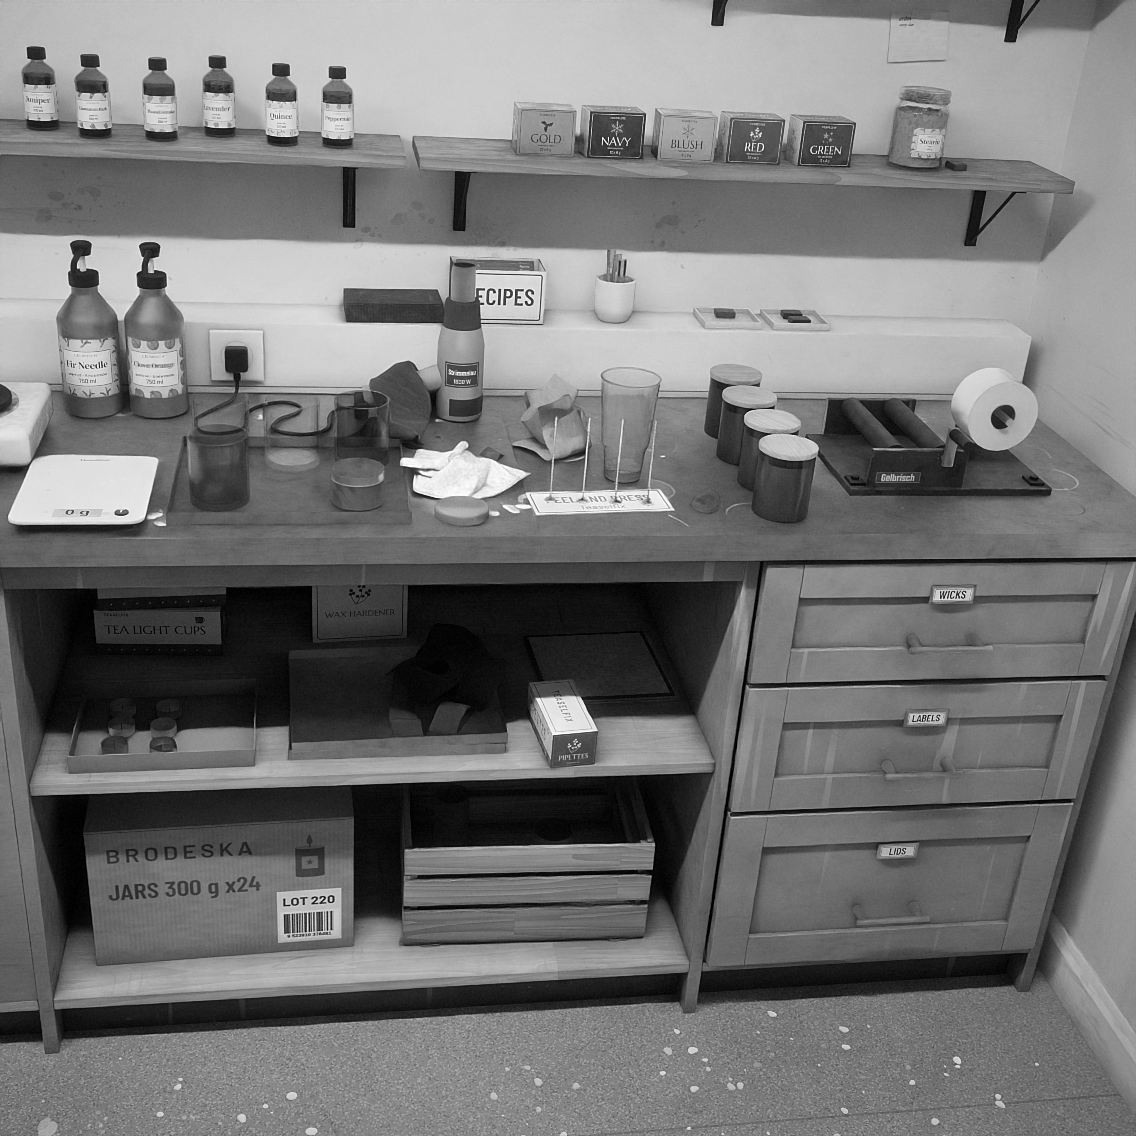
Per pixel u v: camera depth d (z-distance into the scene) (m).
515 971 2.298
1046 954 2.525
